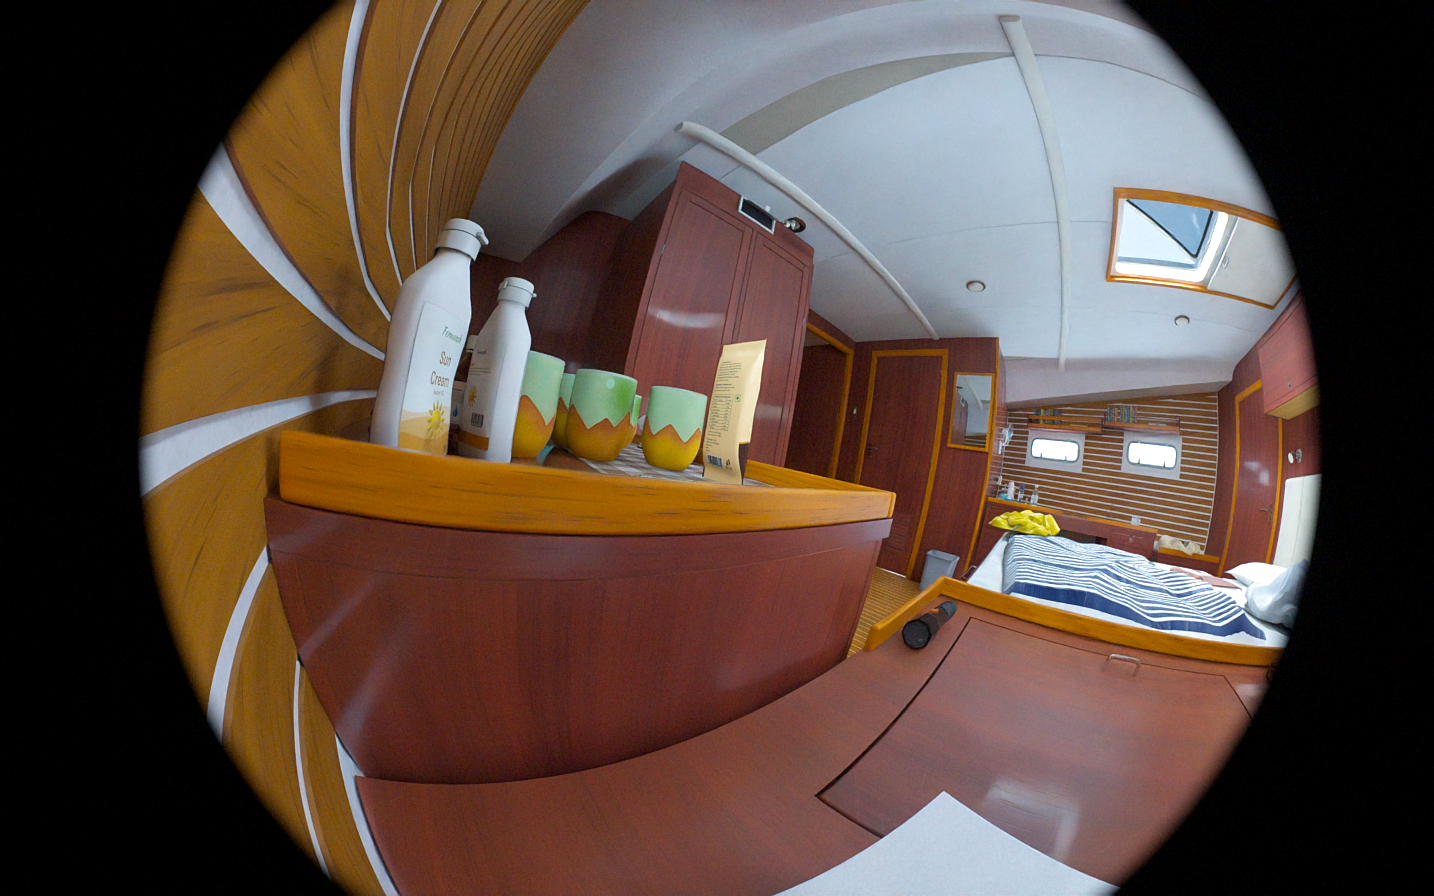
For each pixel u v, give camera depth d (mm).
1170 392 1072
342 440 74
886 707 229
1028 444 2496
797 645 271
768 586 231
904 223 1265
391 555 88
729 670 219
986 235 1108
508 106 409
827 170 1052
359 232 107
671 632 182
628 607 163
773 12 281
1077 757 90
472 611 111
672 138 942
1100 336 1310
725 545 200
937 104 557
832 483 415
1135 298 815
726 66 464
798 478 458
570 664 142
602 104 531
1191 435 897
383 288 238
